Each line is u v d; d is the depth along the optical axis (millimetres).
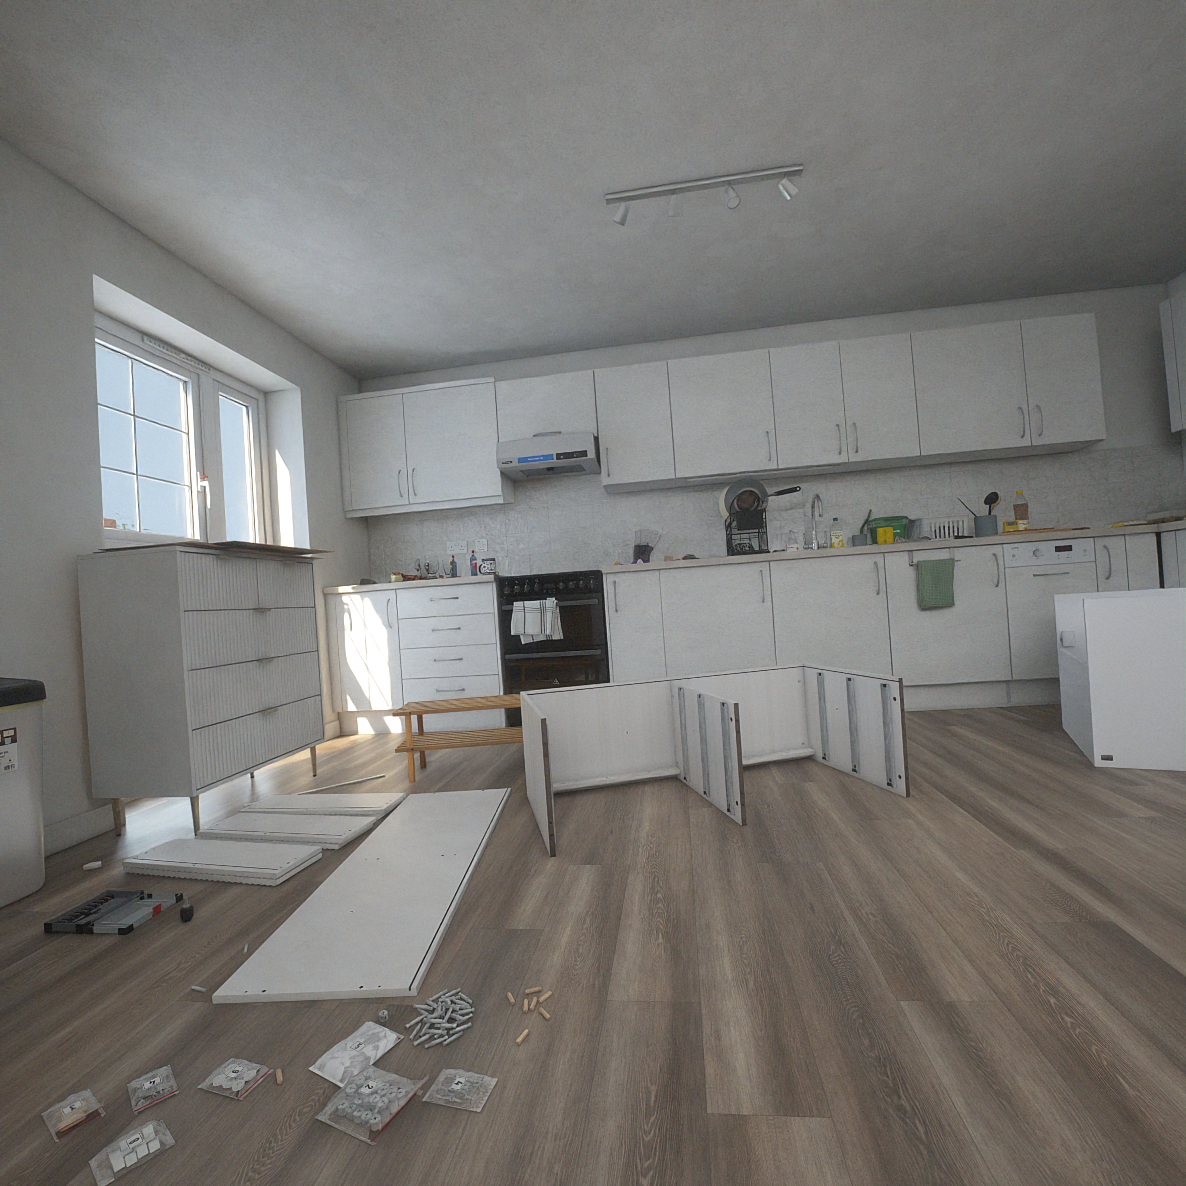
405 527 4151
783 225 2734
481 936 1291
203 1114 847
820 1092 822
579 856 1672
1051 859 1439
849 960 1115
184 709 1979
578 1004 1048
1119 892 1263
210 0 1535
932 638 3129
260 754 2320
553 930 1297
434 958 1218
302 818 2037
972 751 2388
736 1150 743
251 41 1662
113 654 2015
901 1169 698
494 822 1941
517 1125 804
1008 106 2082
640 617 3346
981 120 2145
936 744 2530
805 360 3472
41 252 2022
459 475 3770
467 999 1073
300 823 1987
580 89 1920
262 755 2333
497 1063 920
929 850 1545
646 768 2328
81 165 2054
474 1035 986
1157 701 1994
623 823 1898
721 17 1698
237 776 2186
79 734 2058
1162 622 1982
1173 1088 769
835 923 1243
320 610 3560
